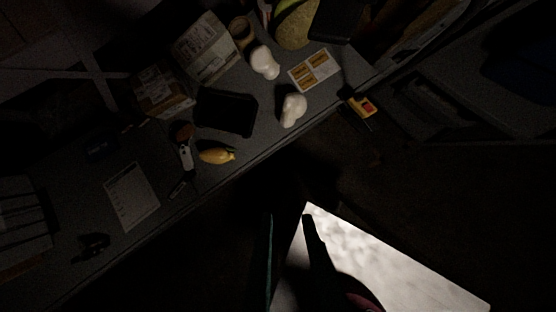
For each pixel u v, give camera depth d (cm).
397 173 121.0
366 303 39.4
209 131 55.0
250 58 47.1
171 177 55.6
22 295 58.9
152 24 78.9
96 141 60.6
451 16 35.8
